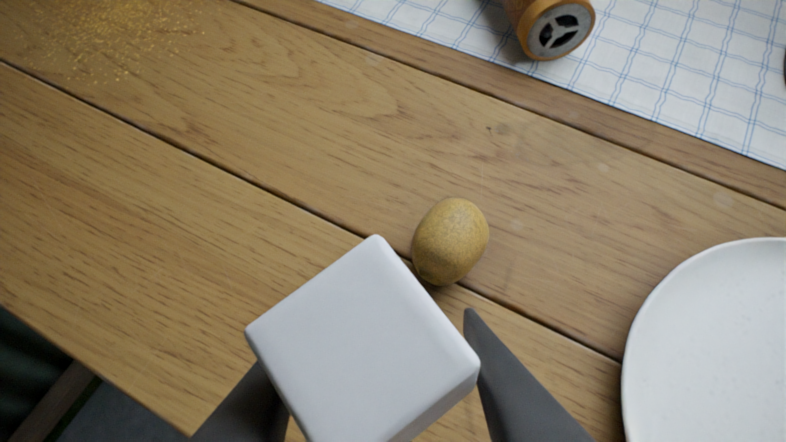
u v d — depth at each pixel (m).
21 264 0.320
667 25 0.417
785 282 0.294
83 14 0.443
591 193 0.338
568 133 0.364
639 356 0.269
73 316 0.302
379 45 0.413
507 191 0.340
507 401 0.142
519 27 0.374
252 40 0.419
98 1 0.451
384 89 0.388
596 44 0.407
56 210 0.340
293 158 0.357
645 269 0.310
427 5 0.436
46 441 1.091
